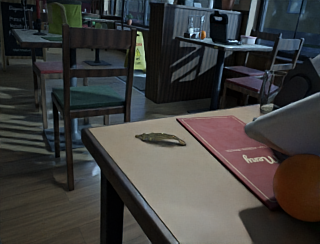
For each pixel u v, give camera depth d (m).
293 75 0.479
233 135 0.556
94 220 1.382
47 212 1.403
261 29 3.552
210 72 3.494
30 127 2.305
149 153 0.464
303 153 0.331
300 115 0.294
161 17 2.907
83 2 7.330
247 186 0.393
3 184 1.578
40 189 1.567
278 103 0.499
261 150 0.503
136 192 0.364
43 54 4.053
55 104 1.650
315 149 0.336
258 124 0.350
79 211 1.432
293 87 0.474
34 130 2.260
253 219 0.335
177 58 3.141
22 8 3.872
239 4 3.546
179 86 3.292
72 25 1.945
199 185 0.391
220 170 0.434
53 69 2.218
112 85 3.767
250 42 2.696
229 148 0.499
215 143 0.513
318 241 0.311
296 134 0.326
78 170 1.781
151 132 0.527
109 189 0.537
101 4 4.618
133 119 2.687
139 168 0.417
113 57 5.834
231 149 0.496
